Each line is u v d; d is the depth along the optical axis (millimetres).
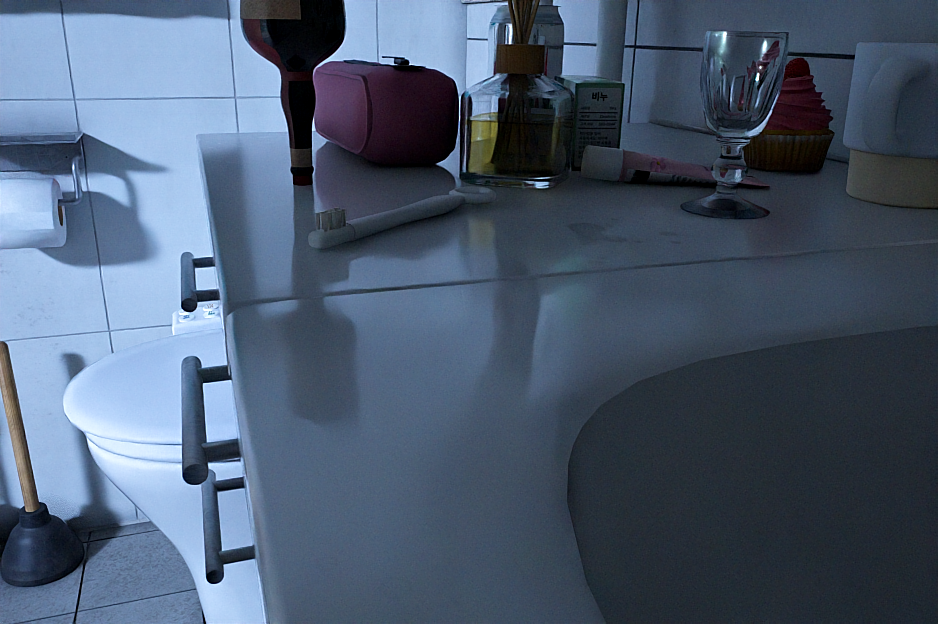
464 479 178
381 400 215
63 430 1441
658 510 253
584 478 213
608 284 317
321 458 186
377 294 301
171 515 1040
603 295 304
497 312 284
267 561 153
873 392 286
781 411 274
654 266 345
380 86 543
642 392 241
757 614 280
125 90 1291
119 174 1330
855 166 485
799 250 371
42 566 1363
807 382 276
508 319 277
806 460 282
